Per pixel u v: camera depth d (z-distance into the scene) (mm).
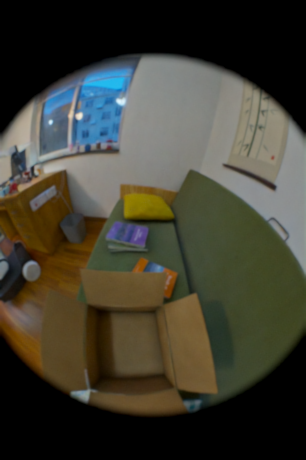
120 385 84
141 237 589
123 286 254
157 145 780
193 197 706
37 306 413
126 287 256
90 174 922
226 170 563
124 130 655
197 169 934
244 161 381
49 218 743
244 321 182
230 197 383
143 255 579
